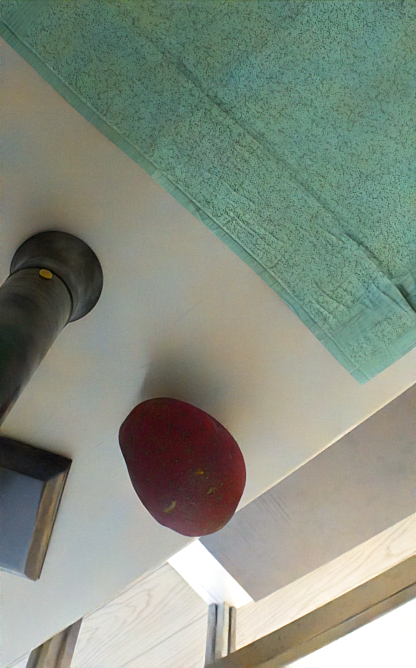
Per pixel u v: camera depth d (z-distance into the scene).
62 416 0.492
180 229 0.447
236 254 0.445
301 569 1.257
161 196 0.440
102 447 0.500
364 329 0.460
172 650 1.654
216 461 0.434
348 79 0.409
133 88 0.412
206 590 1.402
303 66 0.407
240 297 0.461
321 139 0.422
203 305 0.463
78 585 0.542
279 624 1.618
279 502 1.210
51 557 0.534
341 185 0.431
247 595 1.404
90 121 0.419
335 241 0.442
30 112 0.424
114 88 0.412
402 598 0.605
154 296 0.462
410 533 1.525
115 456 0.502
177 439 0.431
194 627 1.627
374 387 0.480
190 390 0.483
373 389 0.480
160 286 0.459
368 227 0.439
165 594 1.595
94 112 0.417
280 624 1.618
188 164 0.427
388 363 0.467
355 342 0.463
